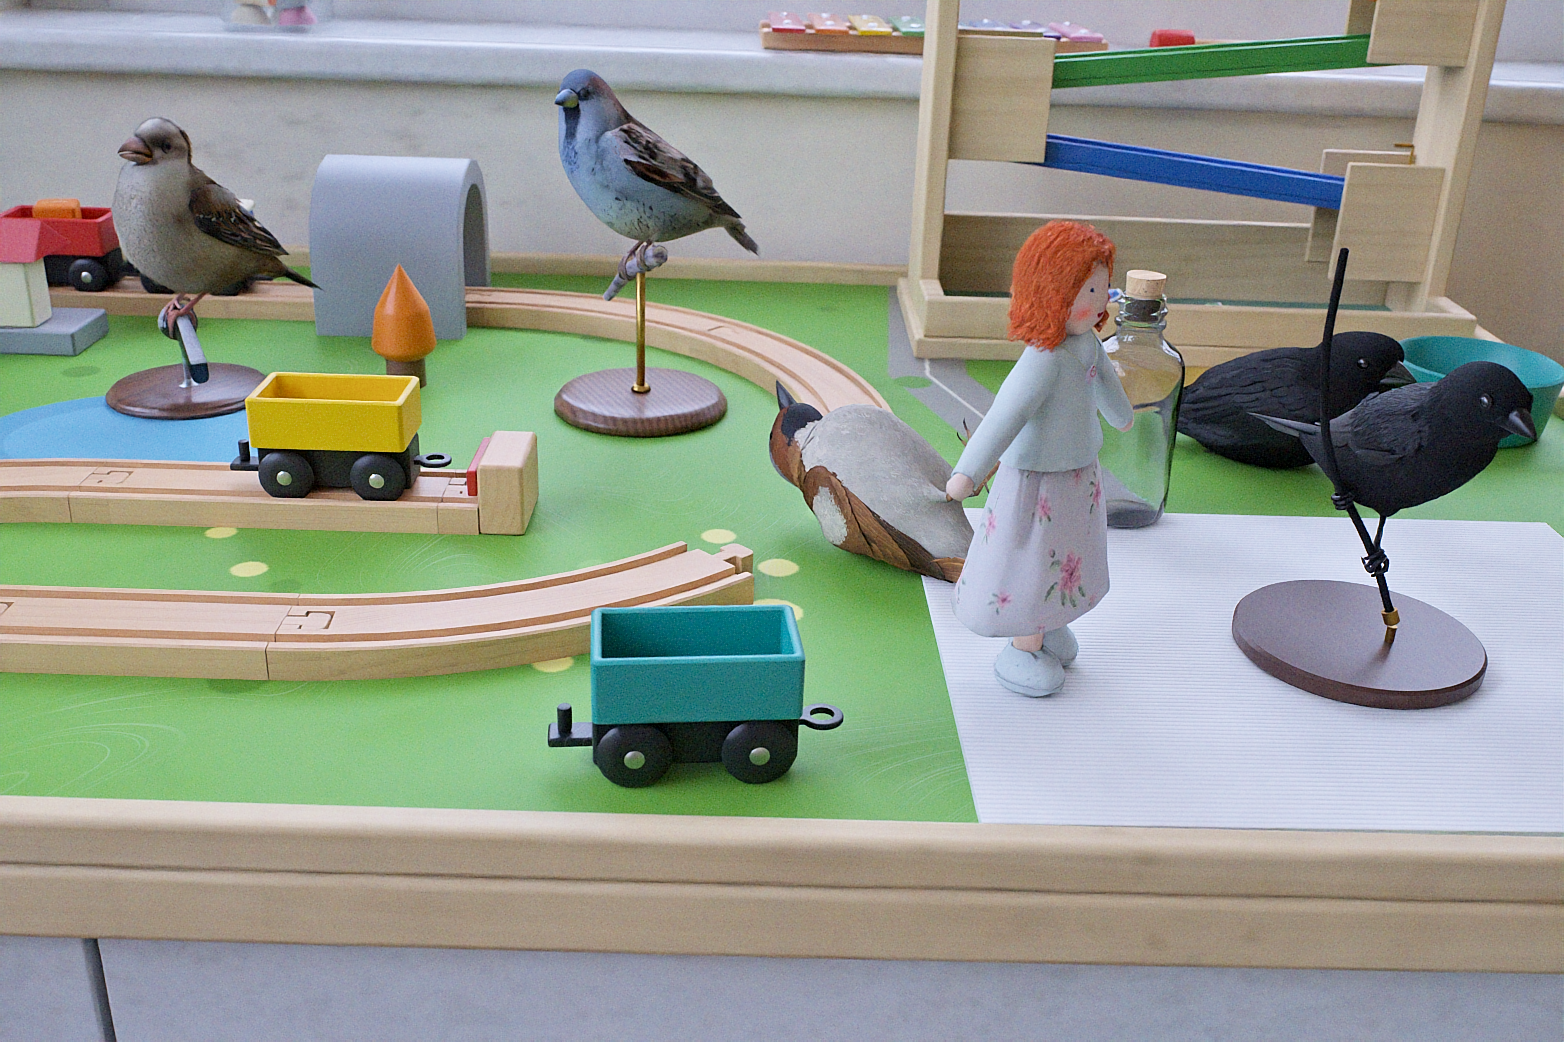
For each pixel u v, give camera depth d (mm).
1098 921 410
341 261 812
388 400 609
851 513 564
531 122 962
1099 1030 445
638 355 725
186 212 683
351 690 484
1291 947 414
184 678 487
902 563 562
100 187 976
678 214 693
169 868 405
